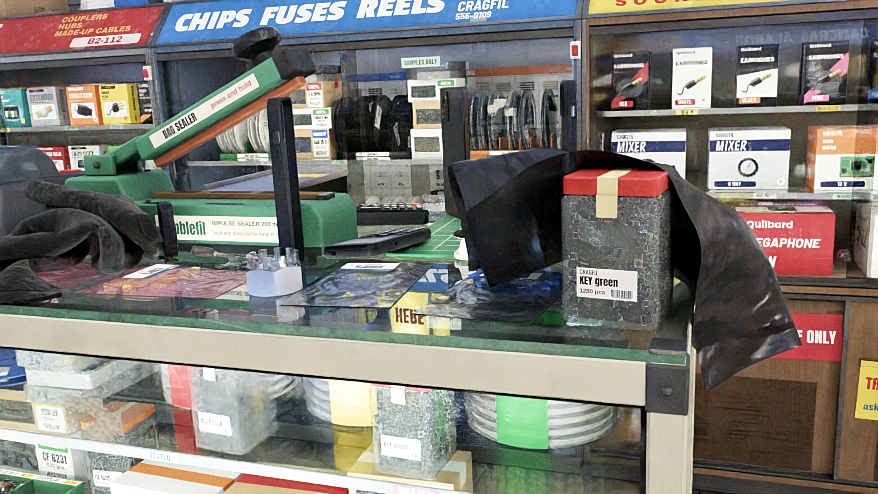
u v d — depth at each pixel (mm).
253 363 586
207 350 597
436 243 820
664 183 523
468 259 683
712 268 552
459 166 667
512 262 581
